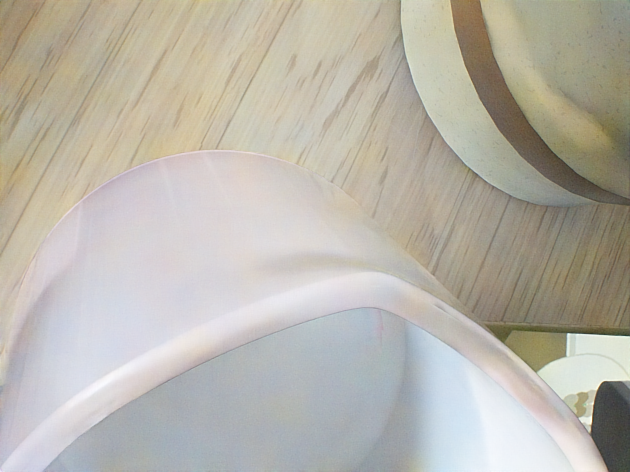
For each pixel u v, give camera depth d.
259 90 0.285
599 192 0.278
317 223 0.109
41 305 0.109
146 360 0.075
